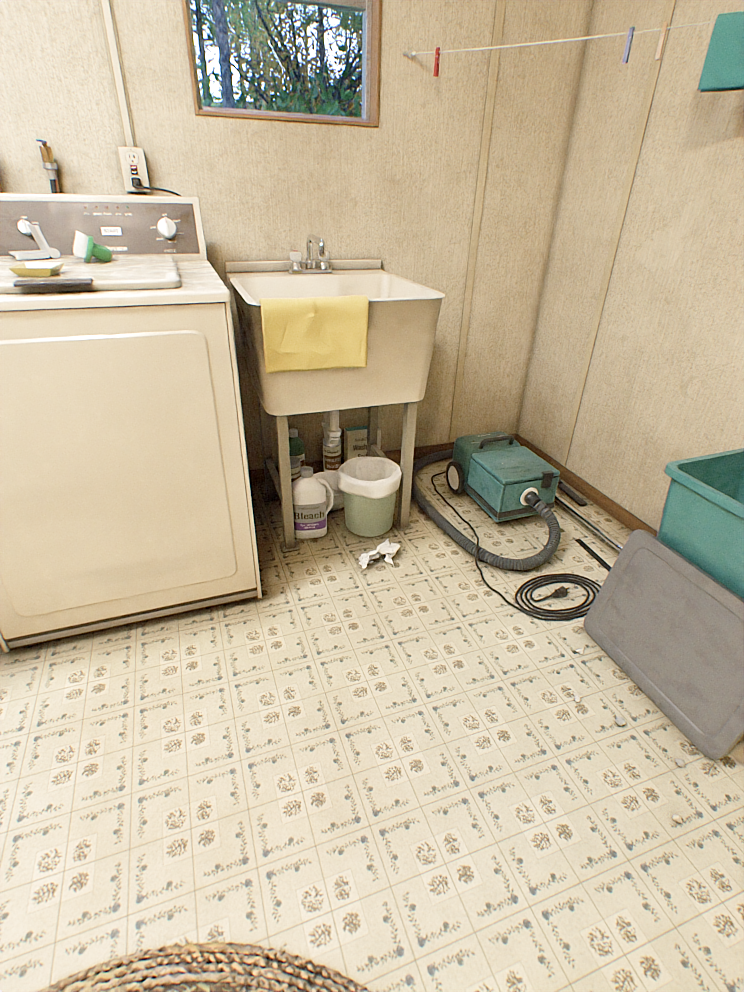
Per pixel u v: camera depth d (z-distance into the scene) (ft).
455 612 5.298
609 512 6.973
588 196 6.515
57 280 3.514
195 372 3.987
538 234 7.151
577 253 6.834
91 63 4.827
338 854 3.361
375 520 6.249
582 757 3.979
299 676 4.562
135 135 5.183
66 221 4.763
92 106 4.971
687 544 4.295
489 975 2.864
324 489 6.093
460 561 6.021
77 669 4.565
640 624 4.582
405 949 2.952
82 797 3.627
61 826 3.462
